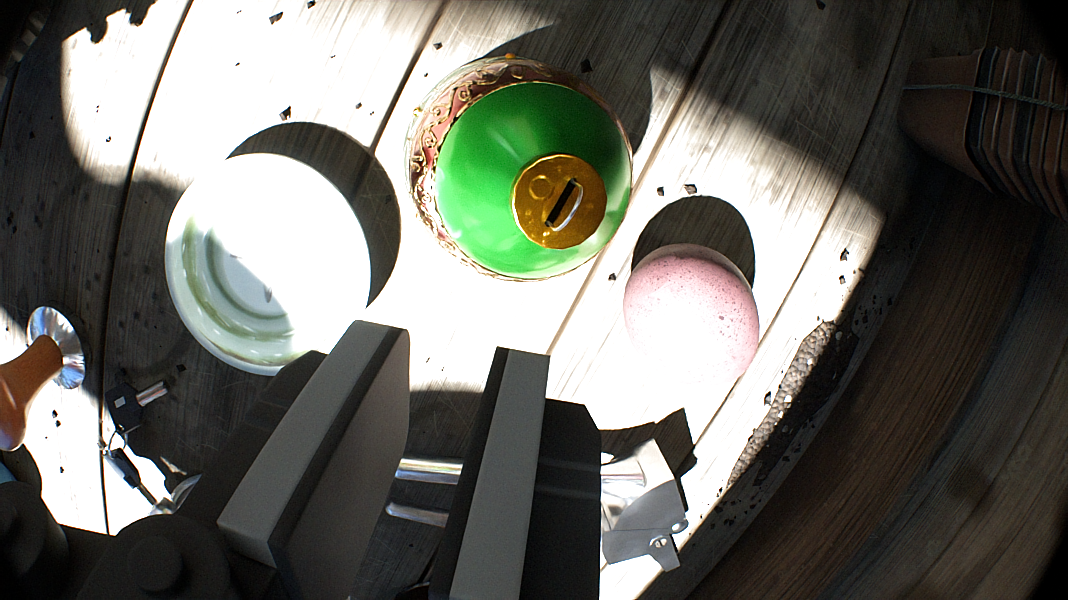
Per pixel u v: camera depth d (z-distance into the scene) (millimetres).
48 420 220
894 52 236
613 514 270
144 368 225
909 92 236
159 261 209
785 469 331
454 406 264
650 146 233
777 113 237
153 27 168
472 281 242
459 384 260
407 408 73
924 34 231
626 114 226
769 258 266
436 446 271
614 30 211
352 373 55
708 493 322
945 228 265
